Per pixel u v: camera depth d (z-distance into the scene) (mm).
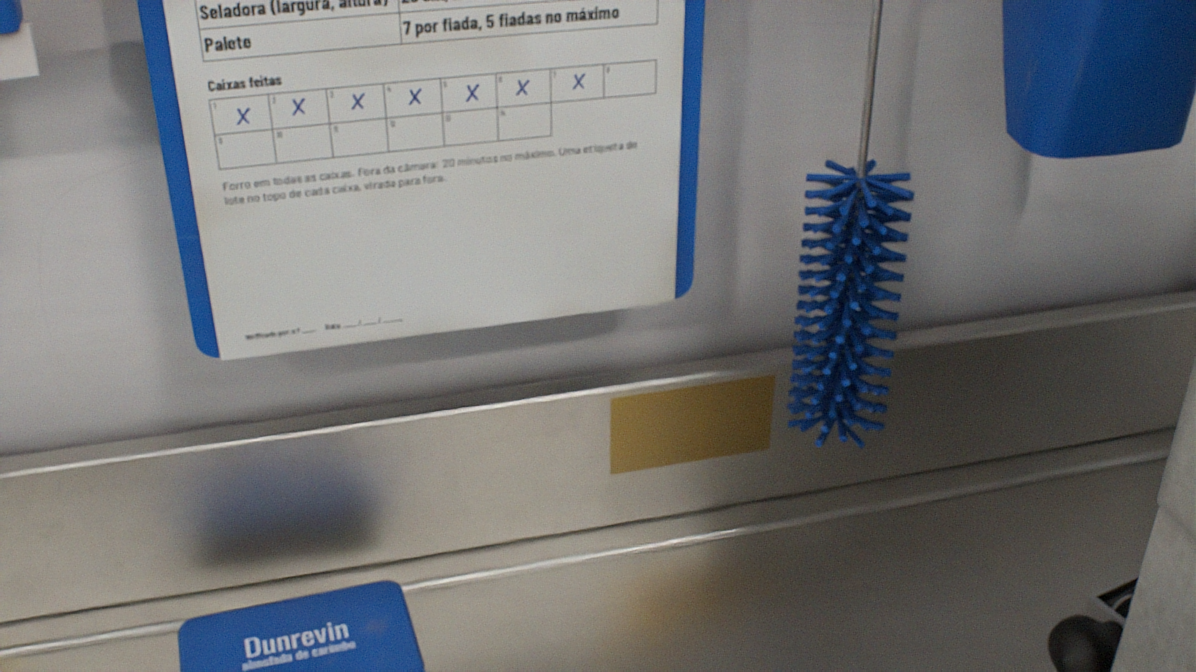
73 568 624
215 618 617
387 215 553
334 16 505
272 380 643
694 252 606
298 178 534
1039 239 729
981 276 731
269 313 561
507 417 648
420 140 540
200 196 526
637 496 696
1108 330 729
